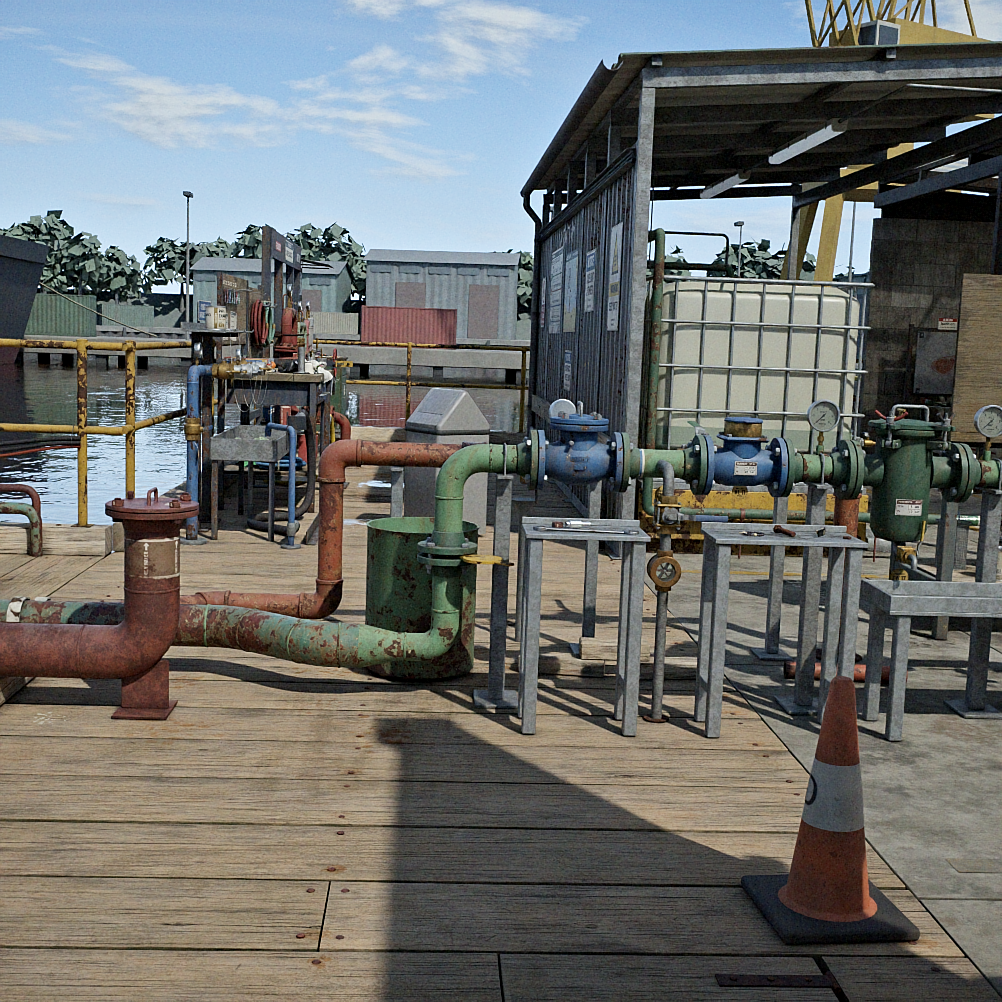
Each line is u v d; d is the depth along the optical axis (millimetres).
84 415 6471
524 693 3808
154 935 2487
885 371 13849
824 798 2610
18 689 4051
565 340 10124
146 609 3802
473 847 2972
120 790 3249
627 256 7107
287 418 7490
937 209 13673
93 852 2868
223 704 4025
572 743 3763
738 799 3343
